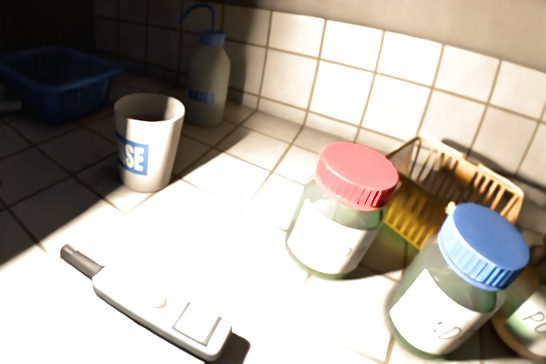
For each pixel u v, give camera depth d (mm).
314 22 451
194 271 252
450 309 98
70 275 254
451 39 287
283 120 525
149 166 345
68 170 413
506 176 219
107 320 210
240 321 196
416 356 113
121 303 209
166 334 183
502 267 76
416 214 252
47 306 222
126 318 211
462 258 105
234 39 578
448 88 296
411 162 351
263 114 553
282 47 506
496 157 235
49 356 179
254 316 198
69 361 176
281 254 255
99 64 624
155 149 335
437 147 262
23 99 592
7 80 629
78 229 311
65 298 230
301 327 178
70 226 315
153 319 191
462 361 86
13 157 442
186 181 383
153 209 337
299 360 152
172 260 267
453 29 282
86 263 250
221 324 177
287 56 503
